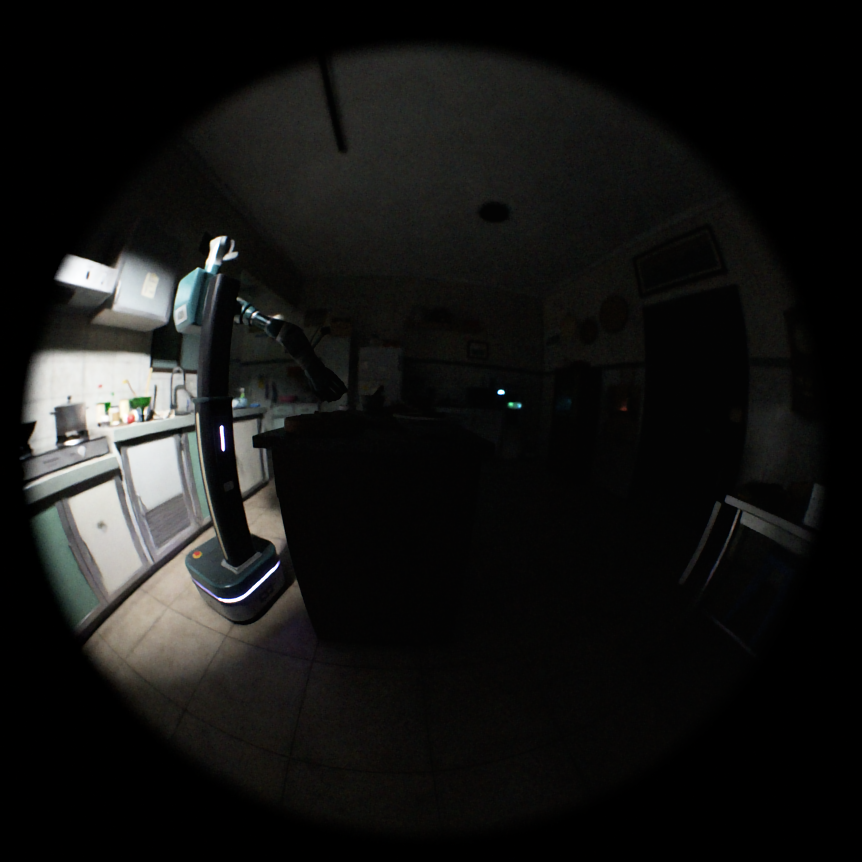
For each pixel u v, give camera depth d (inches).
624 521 62.83
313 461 21.26
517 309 144.13
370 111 19.59
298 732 10.36
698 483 92.00
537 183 45.08
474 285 138.58
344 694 17.74
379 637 26.69
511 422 145.50
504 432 143.95
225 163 20.78
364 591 24.66
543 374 152.49
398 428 28.34
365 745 10.91
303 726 11.43
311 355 25.03
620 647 20.54
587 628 26.91
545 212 59.86
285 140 22.82
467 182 51.89
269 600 29.75
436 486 22.85
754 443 22.78
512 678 20.83
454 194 59.47
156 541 25.94
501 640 28.16
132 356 27.62
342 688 18.61
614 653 19.91
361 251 103.53
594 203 44.53
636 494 85.81
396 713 16.05
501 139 29.01
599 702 12.75
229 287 21.00
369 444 20.30
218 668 14.19
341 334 127.24
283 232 73.52
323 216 68.85
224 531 24.88
